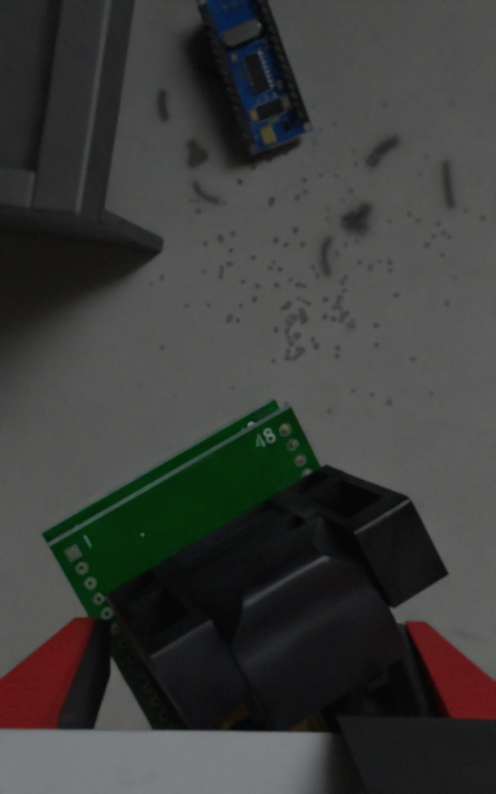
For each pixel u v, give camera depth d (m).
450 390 0.328
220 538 0.156
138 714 0.347
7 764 0.081
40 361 0.356
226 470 0.177
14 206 0.269
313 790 0.077
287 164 0.340
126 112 0.351
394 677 0.156
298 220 0.338
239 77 0.334
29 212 0.272
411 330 0.330
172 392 0.346
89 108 0.265
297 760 0.081
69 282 0.354
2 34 0.283
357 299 0.334
